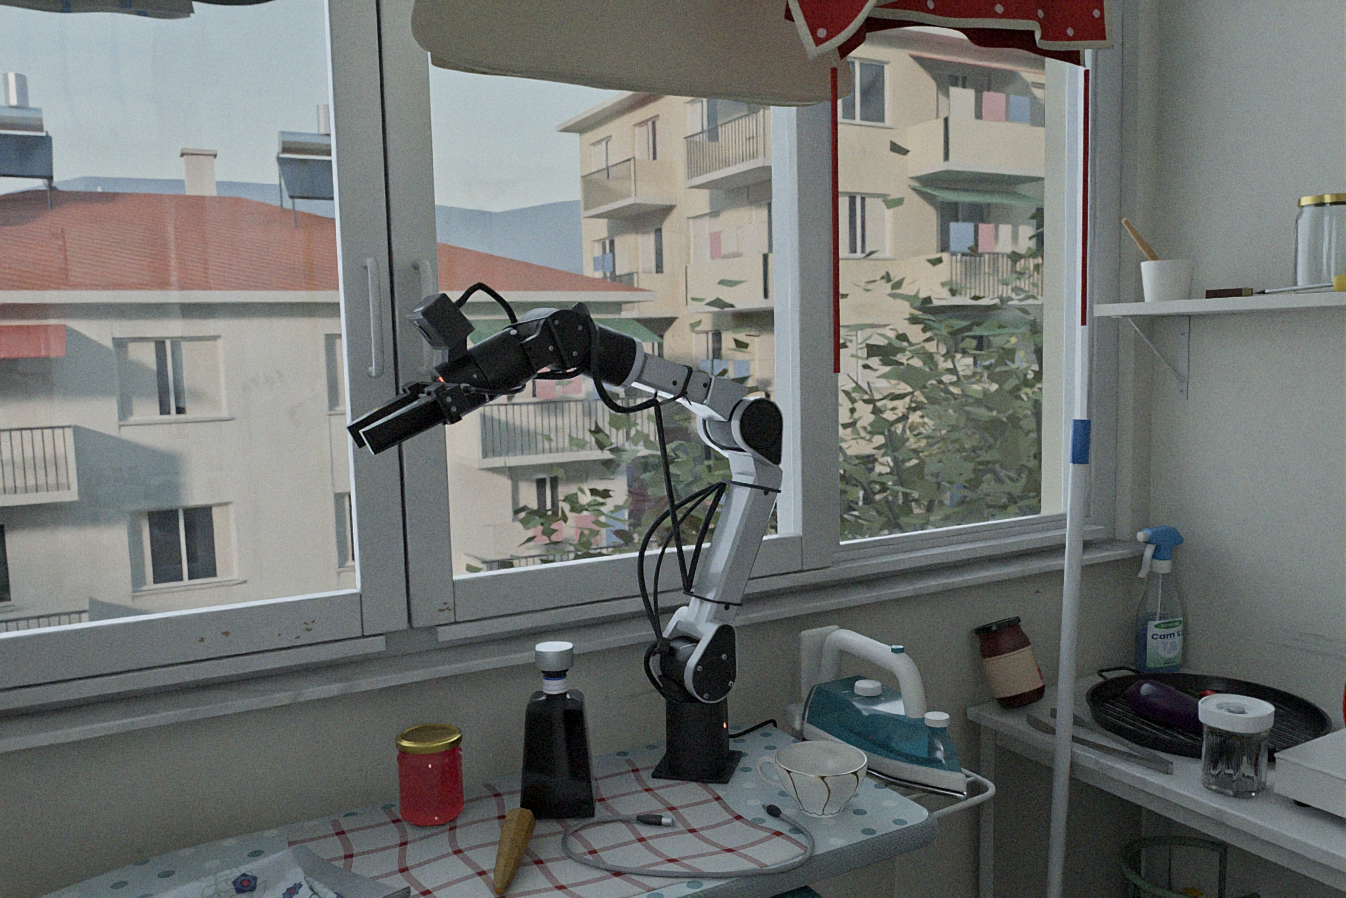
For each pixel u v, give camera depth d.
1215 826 1.301
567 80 0.991
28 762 1.053
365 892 0.961
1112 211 1.791
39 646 1.048
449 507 1.242
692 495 1.258
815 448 1.490
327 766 1.198
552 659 1.093
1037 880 1.792
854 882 1.594
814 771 1.155
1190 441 1.774
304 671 1.197
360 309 1.173
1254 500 1.682
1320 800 1.231
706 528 1.248
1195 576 1.784
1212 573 1.756
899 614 1.593
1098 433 1.818
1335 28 1.517
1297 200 1.585
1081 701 1.658
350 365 1.173
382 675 1.175
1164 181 1.781
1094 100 1.758
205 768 1.135
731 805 1.134
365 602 1.202
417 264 1.175
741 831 1.069
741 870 0.980
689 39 1.031
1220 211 1.696
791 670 1.504
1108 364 1.817
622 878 0.981
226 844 1.068
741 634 1.457
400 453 1.221
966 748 1.684
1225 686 1.676
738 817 1.098
